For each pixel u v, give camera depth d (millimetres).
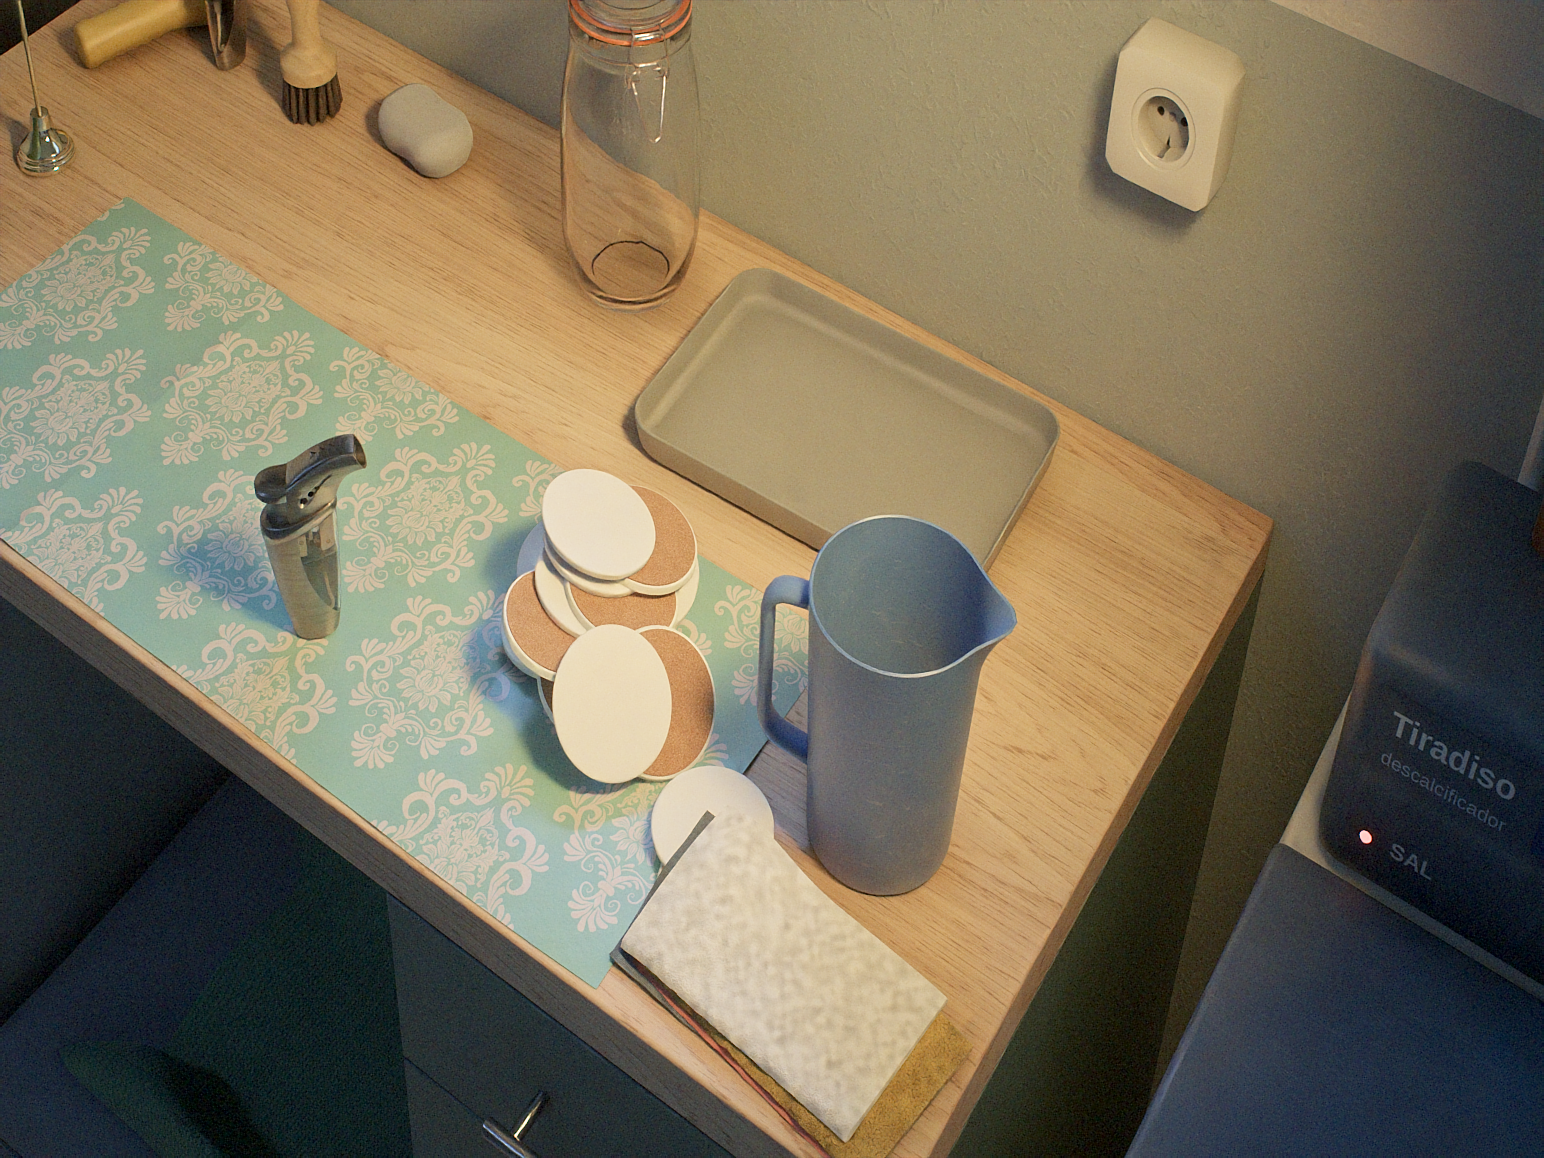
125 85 1824
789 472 1545
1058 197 1535
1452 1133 1189
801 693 1410
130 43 1840
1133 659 1445
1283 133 1400
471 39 1837
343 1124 2142
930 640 1311
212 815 2345
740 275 1655
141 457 1522
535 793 1342
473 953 1307
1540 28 1264
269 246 1690
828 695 1227
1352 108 1362
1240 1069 1210
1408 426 1445
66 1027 2163
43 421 1543
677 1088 1233
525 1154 1301
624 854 1315
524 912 1282
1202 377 1531
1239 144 1424
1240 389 1515
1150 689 1428
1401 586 1269
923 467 1556
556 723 1324
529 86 1820
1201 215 1468
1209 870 1755
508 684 1398
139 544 1467
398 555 1471
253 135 1786
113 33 1826
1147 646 1454
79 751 2217
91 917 2327
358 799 1332
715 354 1627
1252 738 1660
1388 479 1474
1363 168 1377
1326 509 1518
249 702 1379
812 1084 1193
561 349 1626
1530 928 1255
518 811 1332
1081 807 1359
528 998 1296
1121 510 1541
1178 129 1424
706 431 1570
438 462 1536
